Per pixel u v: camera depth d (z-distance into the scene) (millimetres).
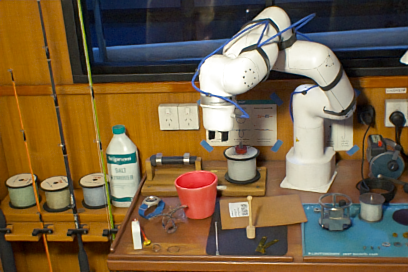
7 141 2069
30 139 2057
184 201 1658
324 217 1620
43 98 1994
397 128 1850
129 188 1928
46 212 1964
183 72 1909
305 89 1712
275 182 1842
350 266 1456
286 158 1805
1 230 1858
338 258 1455
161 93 1942
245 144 1975
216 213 1696
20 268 2199
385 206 1672
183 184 1708
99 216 1882
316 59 1497
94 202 1964
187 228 1640
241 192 1774
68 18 1879
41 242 2211
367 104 1882
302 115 1726
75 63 1932
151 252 1549
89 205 1975
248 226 1575
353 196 1738
